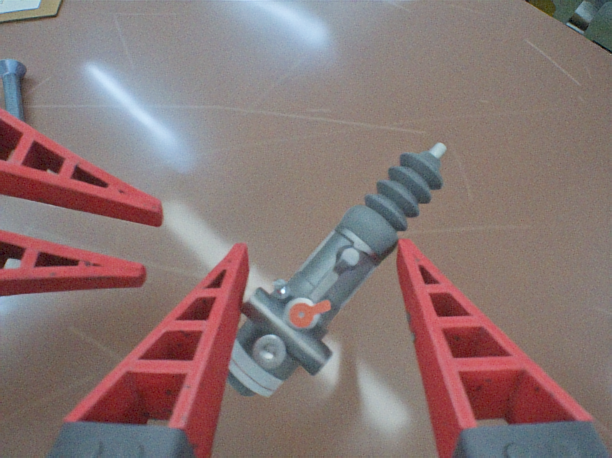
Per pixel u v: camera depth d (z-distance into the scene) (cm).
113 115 28.5
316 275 13.3
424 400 21.4
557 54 31.2
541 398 7.8
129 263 10.9
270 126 28.1
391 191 13.6
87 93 29.3
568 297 23.6
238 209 25.7
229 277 12.0
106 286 11.3
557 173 26.9
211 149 27.4
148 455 6.9
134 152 27.3
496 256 24.6
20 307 23.1
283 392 21.6
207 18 32.2
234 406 21.3
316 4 32.9
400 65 30.4
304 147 27.5
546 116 28.8
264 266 24.3
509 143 27.8
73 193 11.2
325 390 21.6
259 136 27.8
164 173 26.7
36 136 11.2
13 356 22.0
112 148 27.4
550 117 28.7
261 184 26.4
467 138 27.9
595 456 6.3
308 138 27.8
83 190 11.1
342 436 20.7
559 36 32.0
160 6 32.9
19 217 25.4
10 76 28.1
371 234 13.1
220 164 26.9
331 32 31.7
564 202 26.1
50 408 21.0
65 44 31.3
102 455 6.9
